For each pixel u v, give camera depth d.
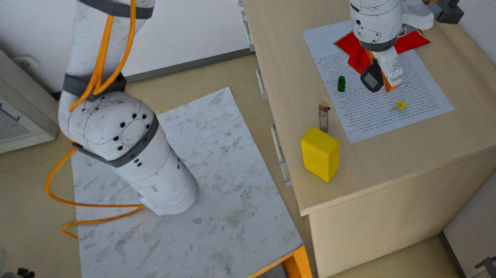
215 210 0.707
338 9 1.142
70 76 0.465
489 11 0.878
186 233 0.678
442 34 1.069
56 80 1.920
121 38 0.473
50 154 1.796
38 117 1.742
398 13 0.469
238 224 0.690
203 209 0.708
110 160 0.486
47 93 1.864
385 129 0.854
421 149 0.821
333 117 0.877
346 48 1.025
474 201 1.183
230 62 2.207
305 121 0.869
